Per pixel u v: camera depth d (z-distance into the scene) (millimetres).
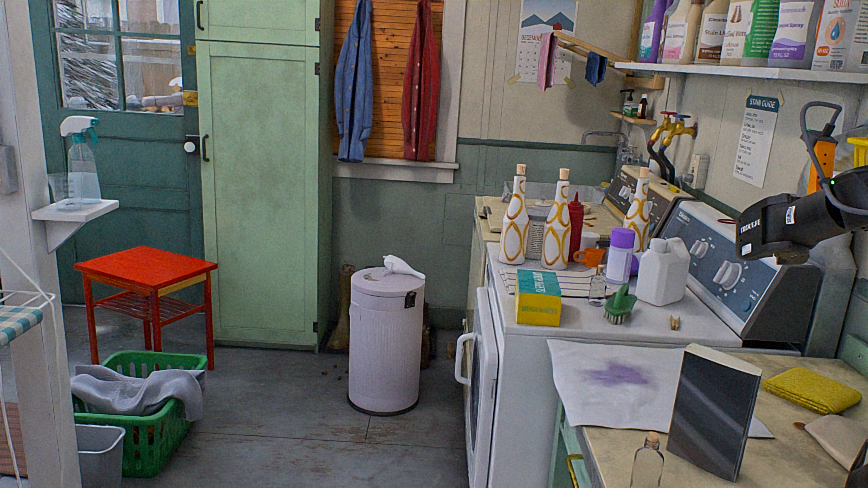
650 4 2959
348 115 3136
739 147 1997
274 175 3026
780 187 1747
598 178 3433
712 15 1850
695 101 2376
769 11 1469
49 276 1733
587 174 3428
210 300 2970
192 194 3509
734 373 941
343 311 3439
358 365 2748
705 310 1616
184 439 2523
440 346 3462
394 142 3404
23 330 1413
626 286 1551
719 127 2155
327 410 2785
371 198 3491
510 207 1858
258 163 3012
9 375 2915
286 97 2925
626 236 1730
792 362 1387
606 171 3422
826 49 1397
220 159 3011
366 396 2761
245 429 2612
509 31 3237
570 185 3372
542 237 1922
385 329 2658
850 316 1422
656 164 2618
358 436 2611
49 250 1718
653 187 2300
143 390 2348
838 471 1011
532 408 1507
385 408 2763
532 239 1928
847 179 790
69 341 3271
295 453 2477
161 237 3599
